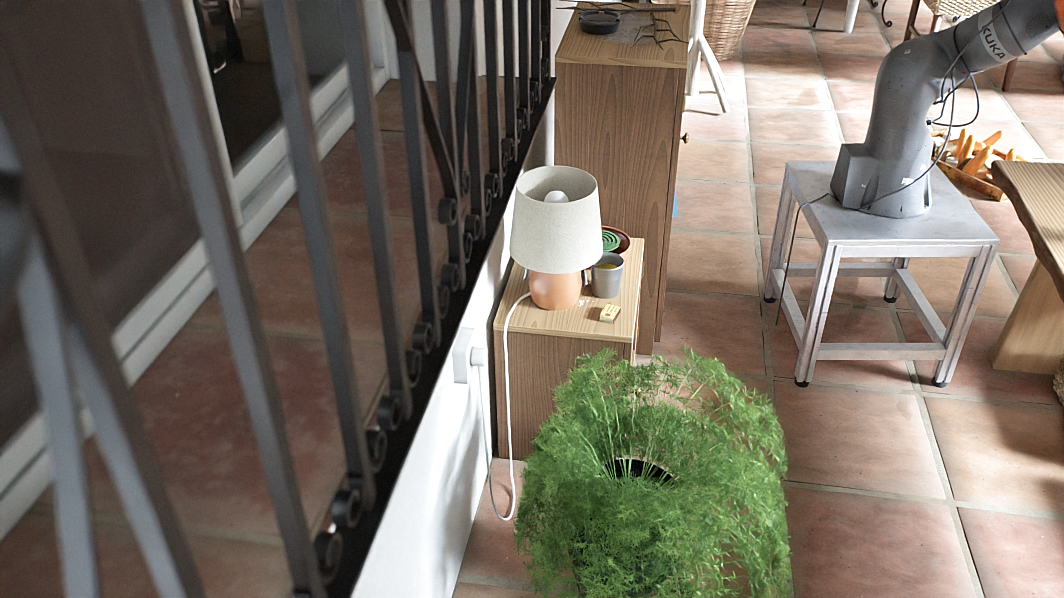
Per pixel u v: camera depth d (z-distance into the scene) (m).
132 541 0.767
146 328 0.960
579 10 2.457
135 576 0.736
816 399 2.469
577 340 2.019
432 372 0.988
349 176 1.351
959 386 2.511
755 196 3.479
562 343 2.032
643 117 2.208
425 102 0.885
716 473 1.683
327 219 0.648
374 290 1.089
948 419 2.398
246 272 0.528
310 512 0.792
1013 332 2.493
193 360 0.976
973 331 2.726
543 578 1.723
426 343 0.992
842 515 2.120
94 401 0.408
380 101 1.602
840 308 2.836
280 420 0.597
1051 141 3.869
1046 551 2.029
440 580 1.807
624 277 2.187
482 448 2.149
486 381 2.122
